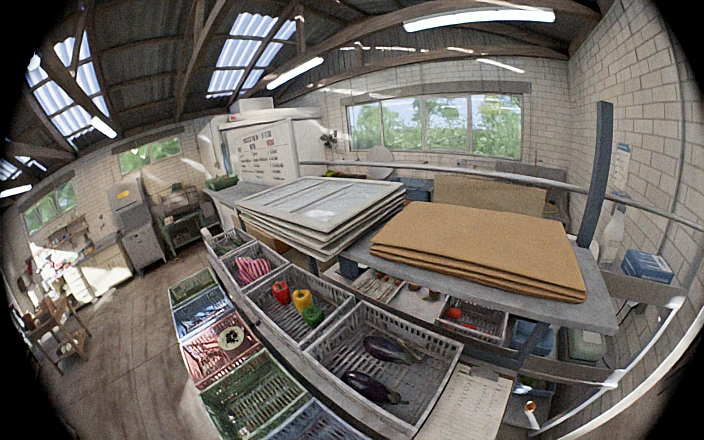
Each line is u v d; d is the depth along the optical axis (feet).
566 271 0.634
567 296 0.577
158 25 3.405
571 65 3.797
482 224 1.121
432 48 7.511
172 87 7.810
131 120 7.348
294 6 6.082
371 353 1.930
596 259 1.112
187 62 6.746
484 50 5.982
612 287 0.865
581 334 1.328
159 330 5.135
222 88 11.077
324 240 1.083
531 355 1.588
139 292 6.983
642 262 0.704
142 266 8.337
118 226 7.989
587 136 3.709
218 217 14.012
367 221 1.436
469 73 7.037
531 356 1.587
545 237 0.889
